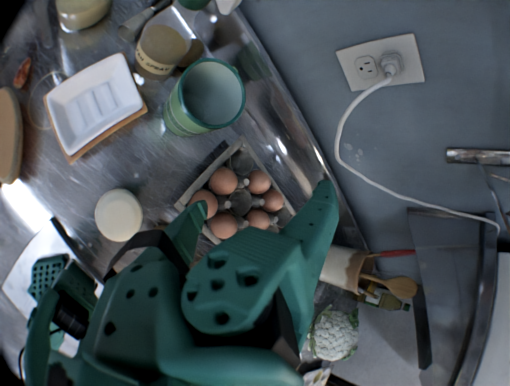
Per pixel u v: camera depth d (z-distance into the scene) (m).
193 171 0.294
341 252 0.529
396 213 0.492
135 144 0.216
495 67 0.144
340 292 0.768
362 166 0.419
